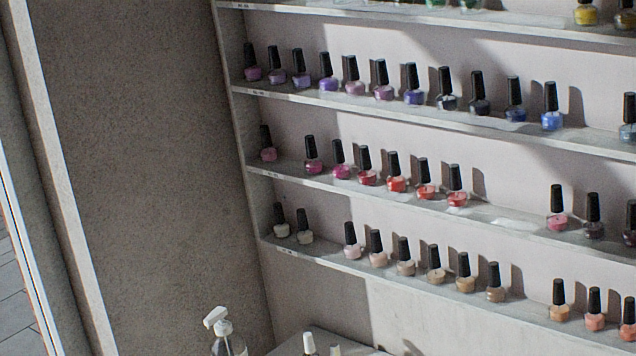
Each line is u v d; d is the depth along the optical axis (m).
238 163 1.754
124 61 1.528
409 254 1.499
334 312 1.741
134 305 1.629
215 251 1.749
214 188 1.721
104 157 1.532
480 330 1.500
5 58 1.467
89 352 1.689
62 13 1.425
